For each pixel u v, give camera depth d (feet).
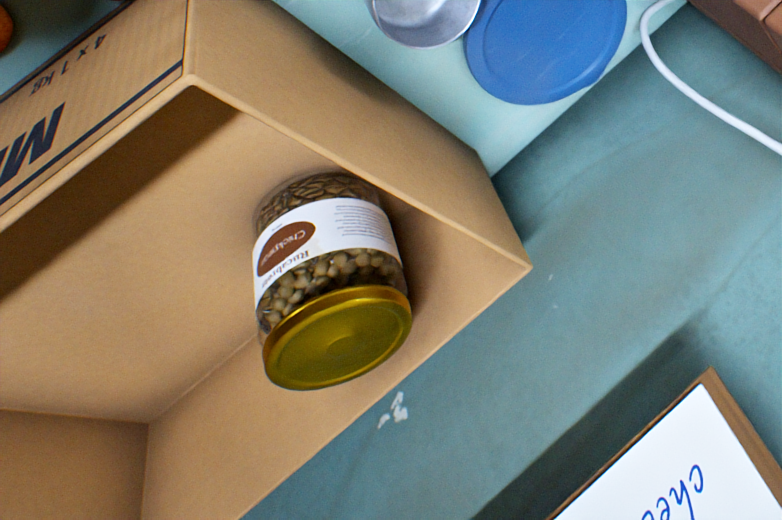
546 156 1.688
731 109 1.489
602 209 1.502
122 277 1.248
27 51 0.961
